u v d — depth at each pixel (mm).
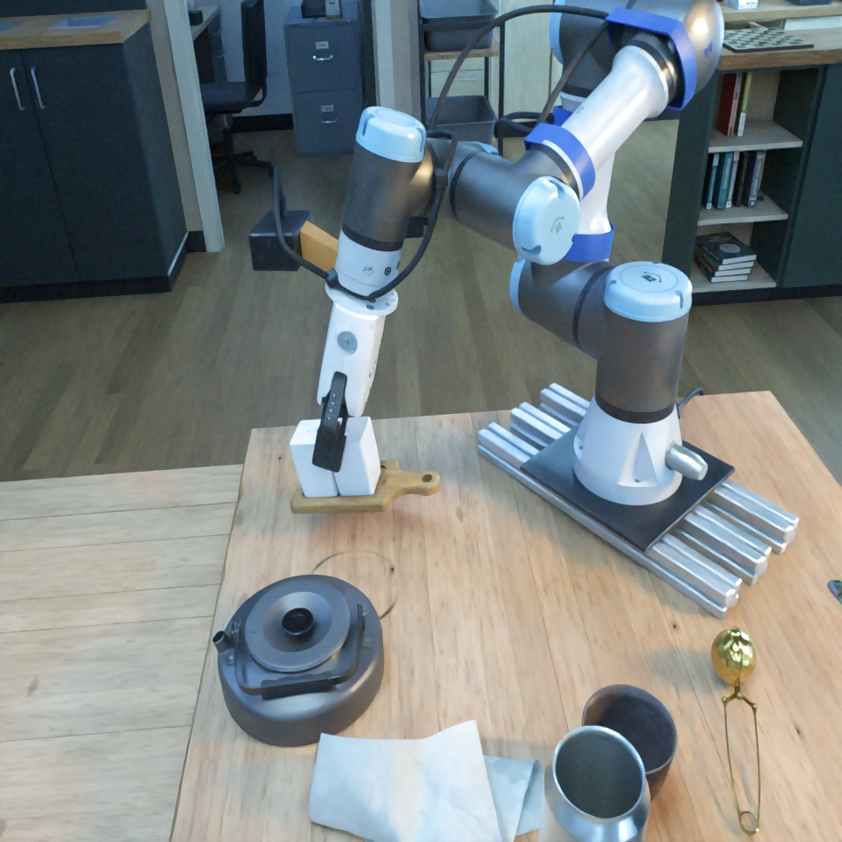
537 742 681
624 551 851
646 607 794
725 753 666
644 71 692
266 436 1052
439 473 976
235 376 3052
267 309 3484
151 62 3474
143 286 3639
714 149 2987
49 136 3238
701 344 3098
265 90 4620
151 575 932
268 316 3431
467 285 3590
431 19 3738
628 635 768
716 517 846
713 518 845
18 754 753
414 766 636
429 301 3481
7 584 930
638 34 707
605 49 753
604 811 533
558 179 670
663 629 772
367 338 741
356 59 4906
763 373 2917
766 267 3338
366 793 609
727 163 3096
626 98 690
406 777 624
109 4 3423
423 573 844
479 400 2853
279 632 727
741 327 3190
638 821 454
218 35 5269
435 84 5064
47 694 805
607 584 821
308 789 656
